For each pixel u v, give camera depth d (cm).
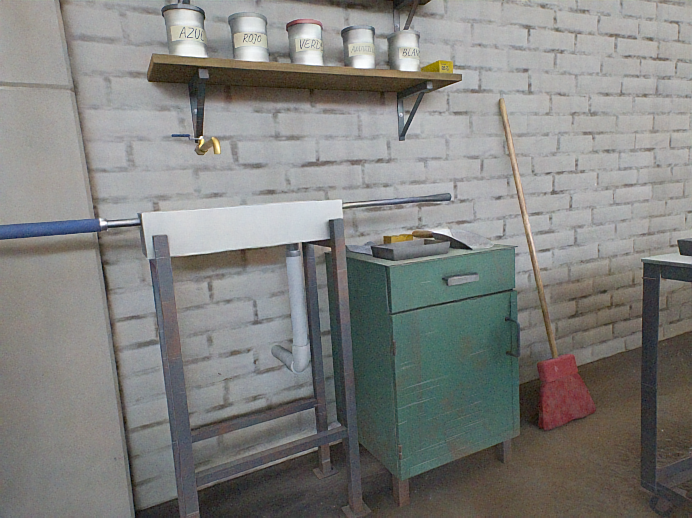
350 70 138.2
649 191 239.7
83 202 124.4
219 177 144.0
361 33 142.7
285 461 164.3
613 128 223.0
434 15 173.4
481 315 140.1
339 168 161.8
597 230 225.6
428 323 131.5
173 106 136.9
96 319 128.5
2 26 113.8
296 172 155.1
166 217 107.5
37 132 118.6
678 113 244.1
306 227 123.1
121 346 137.2
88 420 130.3
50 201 121.2
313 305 146.7
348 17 158.2
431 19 172.6
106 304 130.0
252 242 117.0
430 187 179.8
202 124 135.9
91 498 132.8
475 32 182.1
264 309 155.0
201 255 144.4
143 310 138.3
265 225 118.1
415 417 132.8
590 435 169.1
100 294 128.3
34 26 116.4
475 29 181.9
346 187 164.5
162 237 104.3
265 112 148.9
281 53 149.4
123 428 135.3
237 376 153.7
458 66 180.5
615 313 238.1
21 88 116.8
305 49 135.5
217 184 144.0
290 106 152.1
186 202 140.6
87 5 125.5
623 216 232.8
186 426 111.0
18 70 115.8
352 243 167.1
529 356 214.2
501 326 144.2
